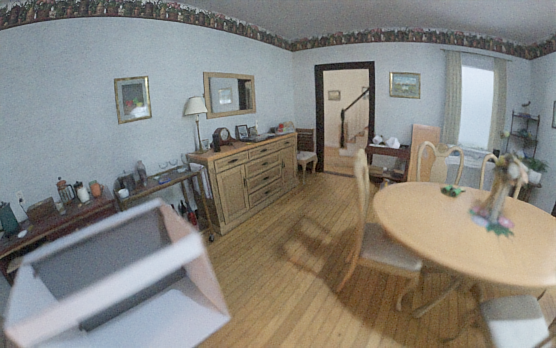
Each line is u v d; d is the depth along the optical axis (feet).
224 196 6.812
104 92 3.907
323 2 6.032
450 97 7.058
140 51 4.460
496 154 6.130
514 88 4.887
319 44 10.191
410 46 7.536
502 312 1.475
